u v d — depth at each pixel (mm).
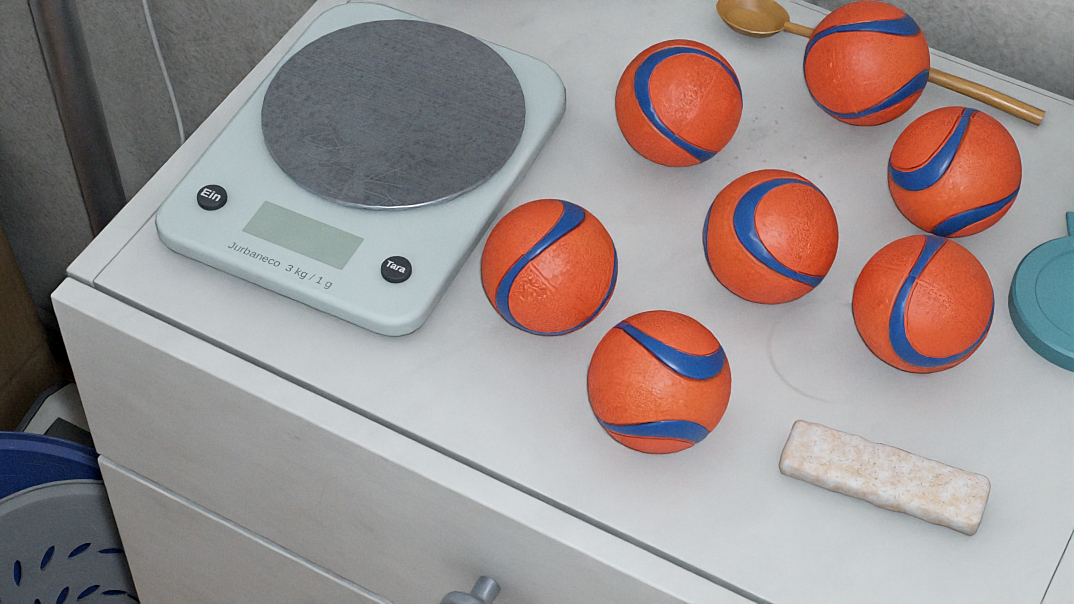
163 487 1033
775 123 1013
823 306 935
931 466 857
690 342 841
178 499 1029
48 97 1597
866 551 847
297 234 938
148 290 937
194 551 1066
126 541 1106
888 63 964
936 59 1044
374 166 962
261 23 1377
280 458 934
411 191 951
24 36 1549
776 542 850
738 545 849
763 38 1053
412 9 1065
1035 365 913
